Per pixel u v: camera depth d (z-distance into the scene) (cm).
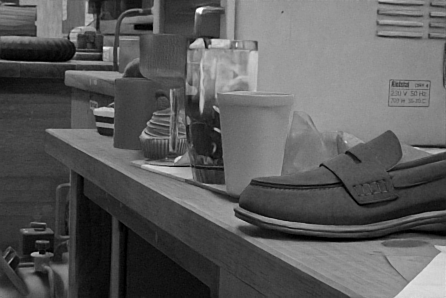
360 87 137.7
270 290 72.7
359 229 76.3
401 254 72.5
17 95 298.3
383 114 139.4
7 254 267.6
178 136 126.3
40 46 295.4
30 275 263.9
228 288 88.5
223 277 89.8
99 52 342.9
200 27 129.9
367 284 62.8
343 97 137.0
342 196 76.6
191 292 188.0
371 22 137.1
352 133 138.1
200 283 188.4
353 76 137.1
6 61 288.2
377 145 79.2
